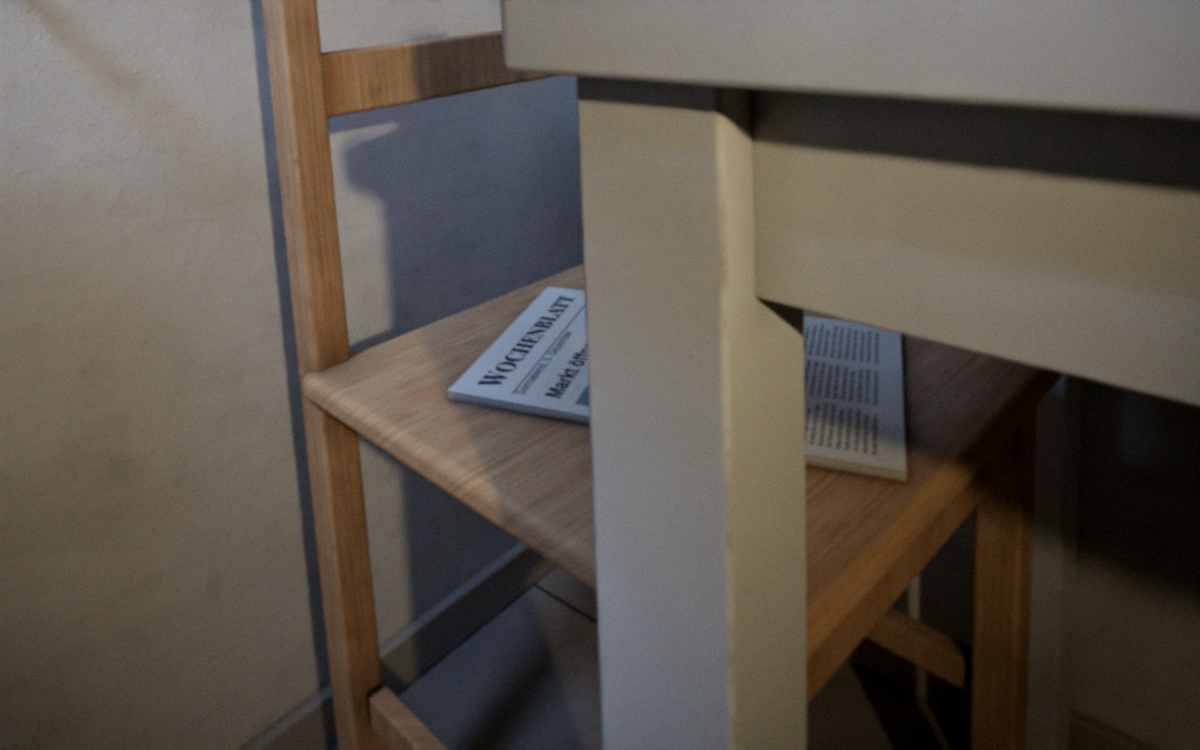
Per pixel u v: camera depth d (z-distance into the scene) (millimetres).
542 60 303
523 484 501
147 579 715
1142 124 218
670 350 303
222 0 746
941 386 584
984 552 640
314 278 651
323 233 656
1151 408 709
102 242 680
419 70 724
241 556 777
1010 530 625
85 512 677
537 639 964
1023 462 616
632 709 334
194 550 744
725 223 284
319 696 833
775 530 319
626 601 330
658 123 296
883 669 881
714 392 292
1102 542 744
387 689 669
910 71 218
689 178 290
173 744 736
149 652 718
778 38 242
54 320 656
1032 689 716
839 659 446
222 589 765
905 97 220
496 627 985
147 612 716
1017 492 619
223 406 760
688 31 261
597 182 318
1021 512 620
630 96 303
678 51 265
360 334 865
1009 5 201
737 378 293
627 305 314
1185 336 216
